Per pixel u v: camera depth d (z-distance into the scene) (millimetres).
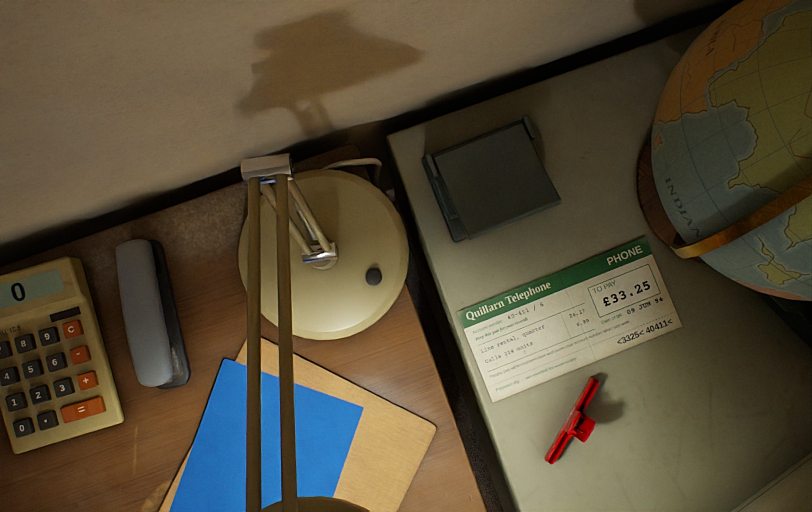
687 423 795
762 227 540
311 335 765
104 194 733
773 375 798
